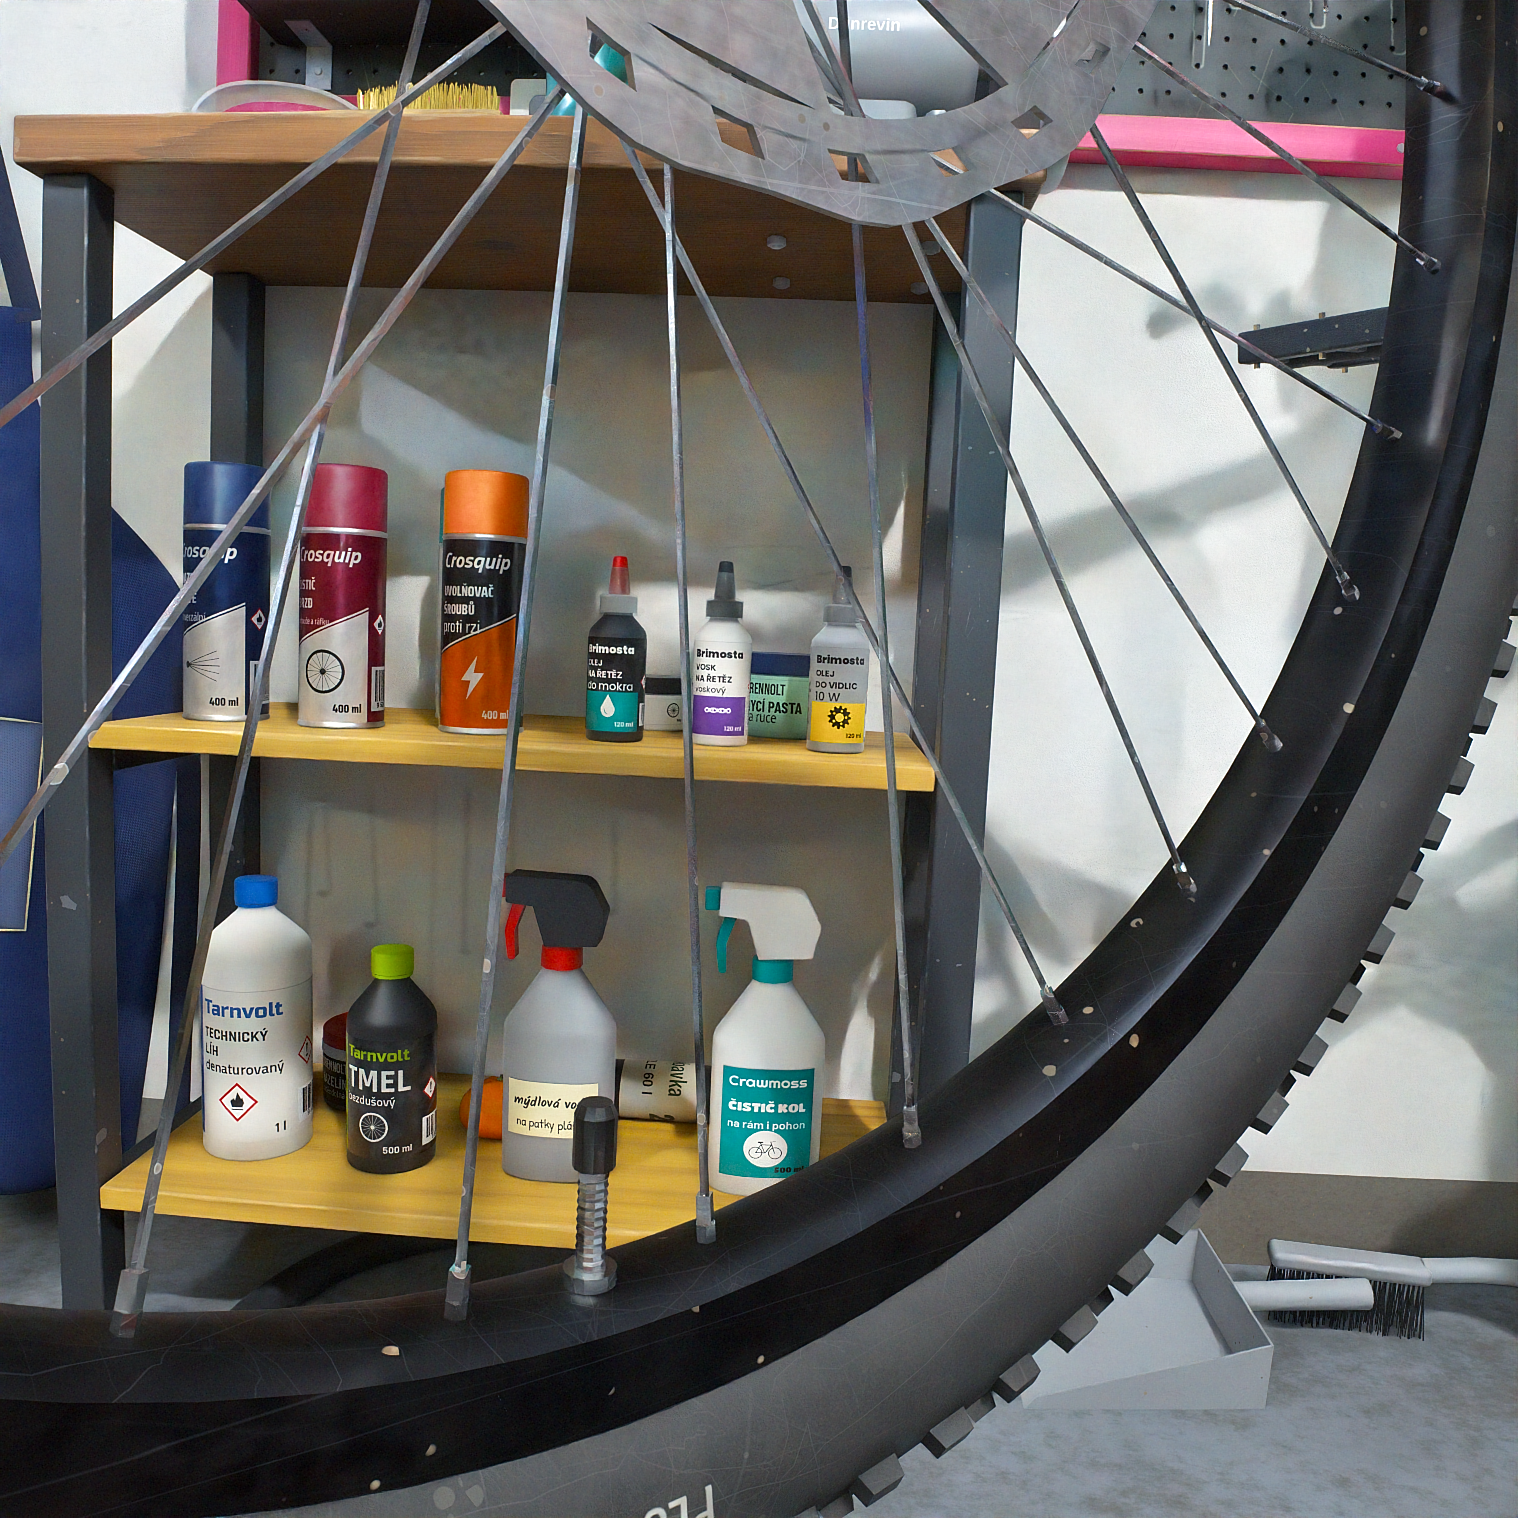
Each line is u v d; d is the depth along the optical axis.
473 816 1.183
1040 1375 0.996
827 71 0.257
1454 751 0.352
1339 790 0.334
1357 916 0.330
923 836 1.107
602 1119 0.220
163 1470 0.170
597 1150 0.220
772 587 1.146
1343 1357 1.036
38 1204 1.192
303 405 1.149
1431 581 0.352
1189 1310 1.101
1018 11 0.198
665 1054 1.200
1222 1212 1.189
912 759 0.893
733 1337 0.230
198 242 0.996
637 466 1.140
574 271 1.048
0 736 1.100
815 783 0.853
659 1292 0.226
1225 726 1.140
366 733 0.897
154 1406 0.170
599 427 1.138
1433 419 0.354
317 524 0.904
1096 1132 0.288
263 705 0.960
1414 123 0.365
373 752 0.866
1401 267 0.370
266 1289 1.011
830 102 0.262
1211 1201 1.189
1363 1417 0.951
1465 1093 1.166
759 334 1.122
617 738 0.911
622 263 1.019
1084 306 1.105
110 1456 0.166
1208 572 1.125
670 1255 0.238
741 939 1.184
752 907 0.947
